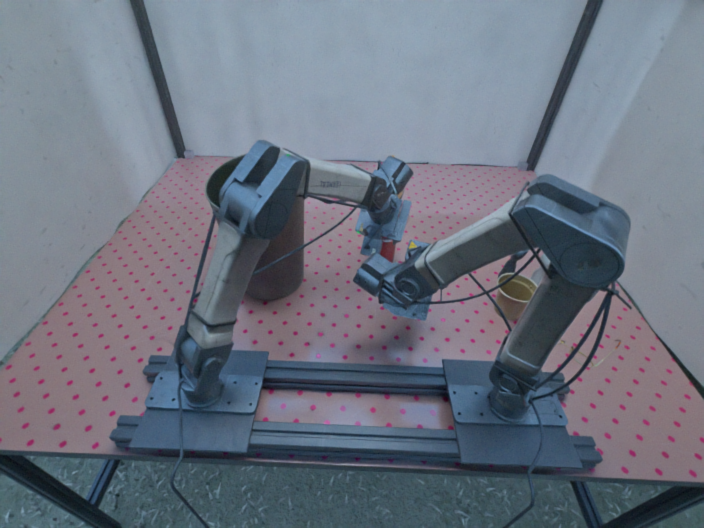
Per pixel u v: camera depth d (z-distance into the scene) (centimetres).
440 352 80.8
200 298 56.9
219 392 66.2
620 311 91.0
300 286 95.1
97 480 103.9
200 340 56.3
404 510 118.4
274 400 71.6
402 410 70.6
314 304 90.6
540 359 52.7
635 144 95.1
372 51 123.3
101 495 102.8
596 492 123.5
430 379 71.3
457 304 91.6
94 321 85.2
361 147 146.5
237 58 126.4
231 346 60.7
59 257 90.8
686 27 82.1
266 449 63.2
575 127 121.6
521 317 52.6
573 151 122.0
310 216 119.1
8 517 113.9
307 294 93.0
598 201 42.5
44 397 71.1
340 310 89.3
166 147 141.6
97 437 65.7
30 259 82.1
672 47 85.5
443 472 63.8
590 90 114.6
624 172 98.1
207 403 64.1
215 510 117.3
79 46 94.4
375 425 68.4
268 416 69.2
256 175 53.3
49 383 73.4
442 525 115.5
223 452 64.2
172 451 64.2
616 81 102.6
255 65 126.9
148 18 118.2
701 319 75.9
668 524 117.1
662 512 77.4
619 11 103.3
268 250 77.0
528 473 57.2
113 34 107.0
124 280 95.4
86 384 73.3
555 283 44.3
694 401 73.4
